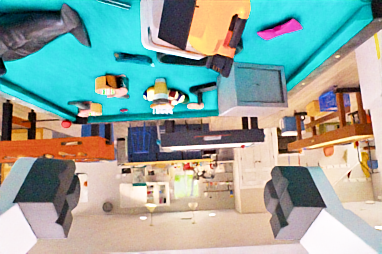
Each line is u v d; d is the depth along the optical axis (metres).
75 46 0.845
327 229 0.073
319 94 4.421
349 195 8.454
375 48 1.192
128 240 4.988
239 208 7.650
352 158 7.570
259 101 1.044
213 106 1.728
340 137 3.789
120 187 8.213
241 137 3.697
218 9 0.526
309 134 7.673
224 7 0.536
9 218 0.065
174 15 0.501
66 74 1.069
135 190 8.206
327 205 0.073
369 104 1.400
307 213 0.074
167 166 6.585
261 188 7.474
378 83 1.205
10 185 0.069
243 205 7.414
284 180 0.080
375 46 1.189
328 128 7.334
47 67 0.992
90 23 0.723
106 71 1.061
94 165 8.640
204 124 6.504
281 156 7.592
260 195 7.448
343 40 0.809
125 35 0.796
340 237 0.070
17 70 1.004
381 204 7.645
